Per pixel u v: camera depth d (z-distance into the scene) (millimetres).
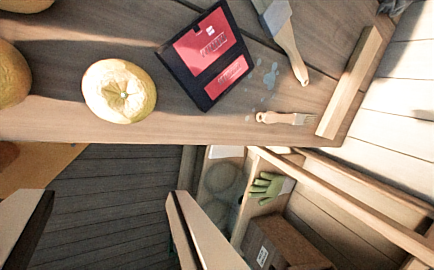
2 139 165
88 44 171
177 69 202
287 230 619
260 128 342
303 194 689
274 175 585
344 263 561
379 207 490
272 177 575
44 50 158
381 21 417
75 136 194
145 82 168
